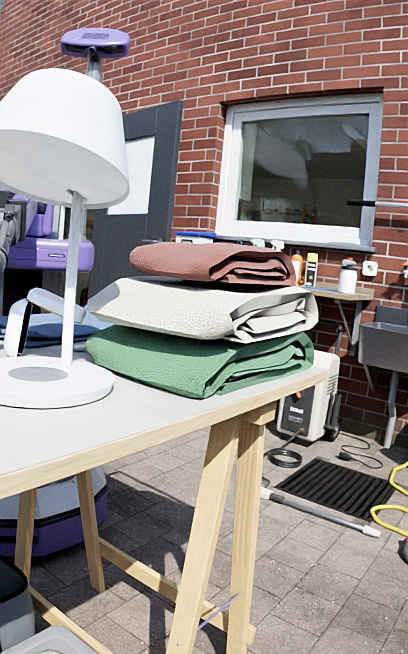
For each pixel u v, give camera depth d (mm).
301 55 2748
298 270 2808
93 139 450
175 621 744
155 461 2196
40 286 1519
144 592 1275
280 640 1115
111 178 515
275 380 713
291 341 744
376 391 2682
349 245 2660
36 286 1516
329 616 1214
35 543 1281
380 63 2451
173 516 1723
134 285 679
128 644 1062
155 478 2024
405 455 2493
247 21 2953
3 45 4915
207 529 718
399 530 1674
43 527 1283
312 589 1339
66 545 1355
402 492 2019
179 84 3365
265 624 1176
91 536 1189
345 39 2556
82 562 1380
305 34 2710
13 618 781
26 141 450
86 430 444
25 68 4625
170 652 746
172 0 3332
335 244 2713
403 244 2512
